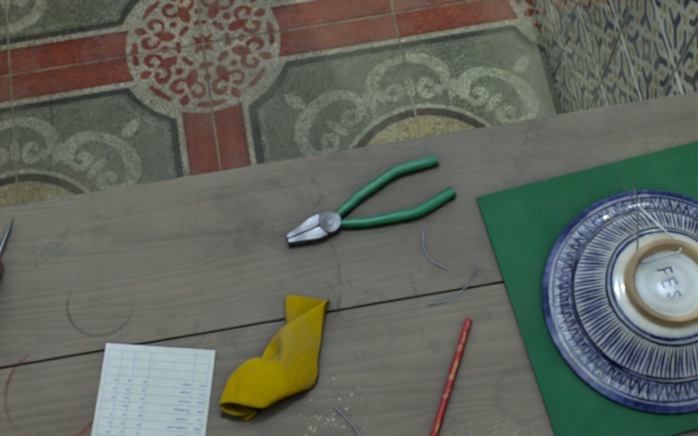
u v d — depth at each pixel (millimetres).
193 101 2006
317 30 2054
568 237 1026
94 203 1065
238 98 2006
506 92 1995
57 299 1029
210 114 1995
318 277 1030
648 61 1462
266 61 2033
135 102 2009
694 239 983
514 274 1021
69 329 1018
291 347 976
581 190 1051
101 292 1031
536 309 1008
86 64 2041
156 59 2041
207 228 1052
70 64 2044
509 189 1053
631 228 999
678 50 1344
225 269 1036
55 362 1007
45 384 999
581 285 991
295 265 1035
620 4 1538
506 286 1017
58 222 1058
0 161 1972
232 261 1038
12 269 1042
